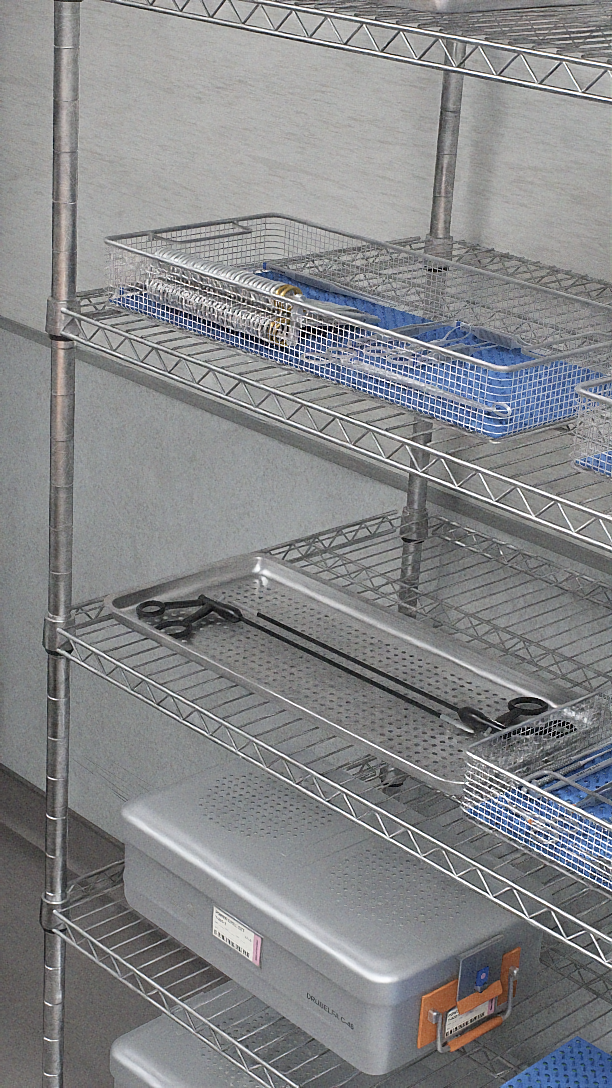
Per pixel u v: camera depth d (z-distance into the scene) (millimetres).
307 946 2002
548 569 2436
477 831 2634
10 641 3389
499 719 1940
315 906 2042
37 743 3397
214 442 2862
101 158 2910
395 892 2077
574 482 2375
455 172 2406
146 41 2777
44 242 3061
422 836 1757
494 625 2199
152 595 2186
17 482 3264
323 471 2701
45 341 3112
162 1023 2391
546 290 1885
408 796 2719
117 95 2851
